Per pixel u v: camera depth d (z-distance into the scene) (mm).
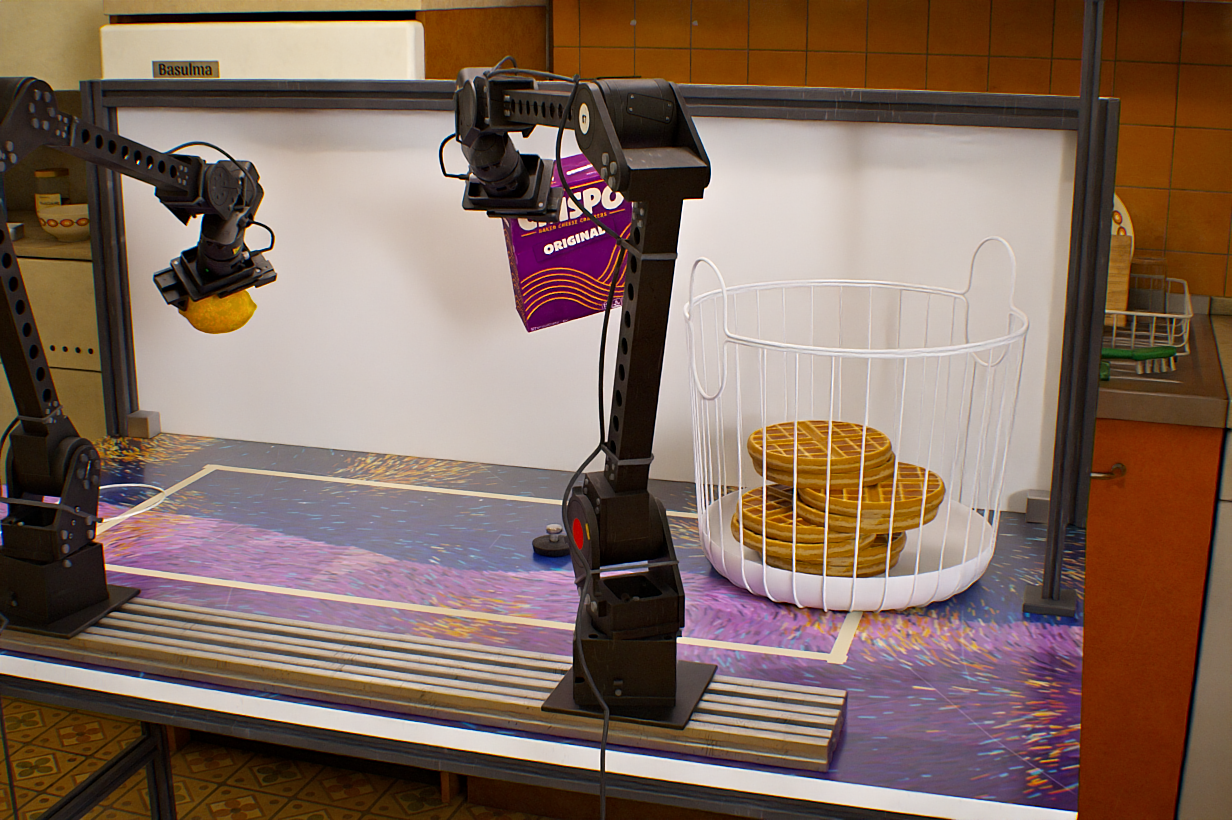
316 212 2282
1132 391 2147
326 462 2313
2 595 1663
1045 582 1767
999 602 1794
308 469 2280
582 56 2897
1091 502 2230
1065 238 1986
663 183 1295
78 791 2398
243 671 1562
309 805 2763
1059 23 2617
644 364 1384
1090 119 1620
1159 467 2186
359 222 2266
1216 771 2289
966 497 2115
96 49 2706
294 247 2307
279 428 2398
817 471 1825
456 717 1503
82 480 1658
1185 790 2312
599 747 1455
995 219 2006
